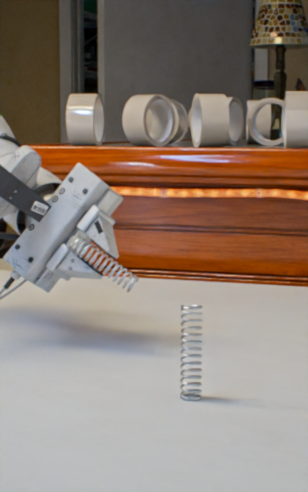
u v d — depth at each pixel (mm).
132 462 665
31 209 1003
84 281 1442
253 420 762
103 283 1425
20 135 4317
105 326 1118
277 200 1533
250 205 1547
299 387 859
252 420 762
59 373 903
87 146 1558
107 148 1546
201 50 3748
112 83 3439
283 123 1798
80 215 1000
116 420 760
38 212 1009
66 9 4164
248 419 764
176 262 1596
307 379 887
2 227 1715
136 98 1722
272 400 818
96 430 734
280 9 2138
